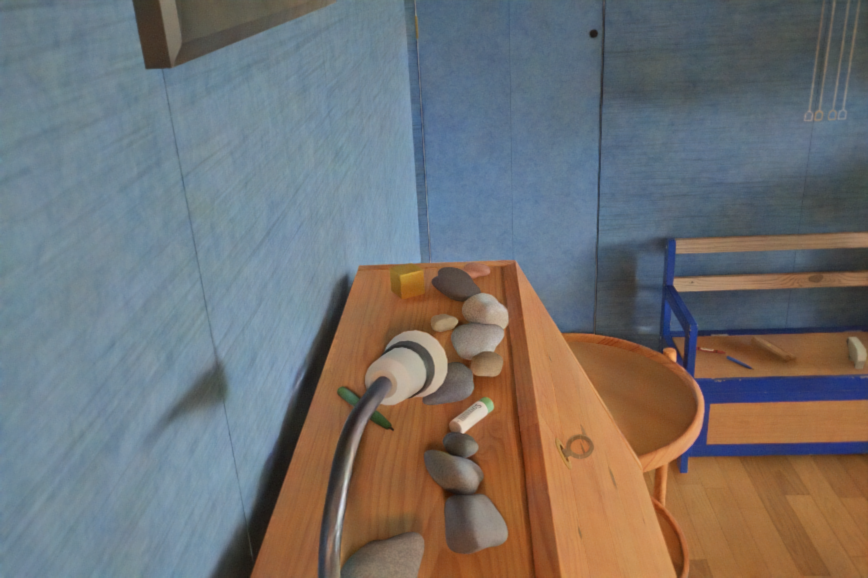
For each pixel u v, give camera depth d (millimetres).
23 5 328
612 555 701
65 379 351
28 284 325
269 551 571
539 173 2351
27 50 330
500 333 828
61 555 343
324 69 984
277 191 733
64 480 347
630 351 1881
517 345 843
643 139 2296
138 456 422
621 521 824
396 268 981
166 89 477
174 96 489
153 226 451
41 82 339
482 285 1000
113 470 393
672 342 2415
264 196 688
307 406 828
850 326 2446
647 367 1806
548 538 562
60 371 347
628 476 1030
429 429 706
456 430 689
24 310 321
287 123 781
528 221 2412
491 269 1048
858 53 2175
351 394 749
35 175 332
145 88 447
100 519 378
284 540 581
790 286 2393
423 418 723
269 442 678
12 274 314
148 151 448
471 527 544
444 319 875
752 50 2185
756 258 2424
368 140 1365
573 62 2220
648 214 2384
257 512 636
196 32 479
